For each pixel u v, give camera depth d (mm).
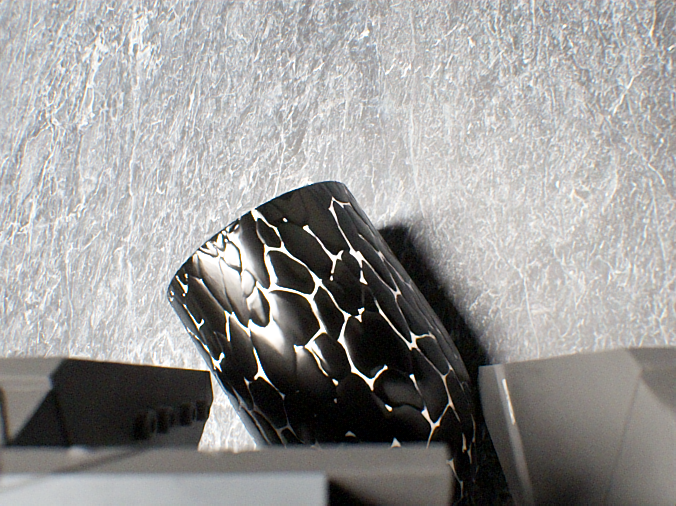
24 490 56
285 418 145
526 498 123
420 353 149
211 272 153
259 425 152
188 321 164
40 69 374
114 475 57
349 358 143
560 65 198
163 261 279
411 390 143
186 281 158
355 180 232
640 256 174
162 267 279
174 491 55
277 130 258
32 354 318
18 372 76
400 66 232
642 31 187
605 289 177
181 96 296
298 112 254
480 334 194
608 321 175
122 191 306
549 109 197
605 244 180
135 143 308
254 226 152
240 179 264
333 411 140
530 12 208
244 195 261
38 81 372
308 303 146
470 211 205
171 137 294
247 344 149
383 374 143
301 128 252
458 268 203
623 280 175
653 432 72
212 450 60
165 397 124
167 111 300
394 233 218
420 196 216
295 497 54
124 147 312
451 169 212
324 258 152
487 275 197
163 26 316
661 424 70
